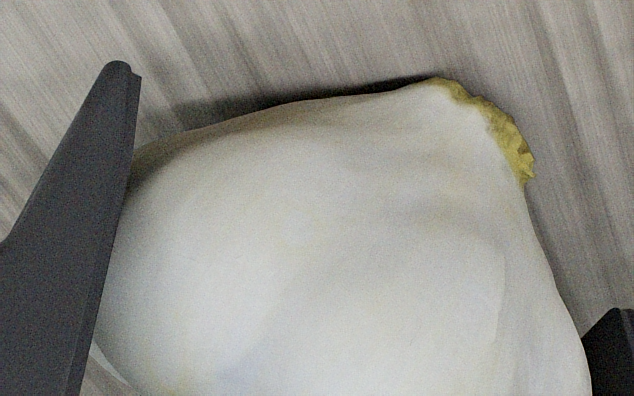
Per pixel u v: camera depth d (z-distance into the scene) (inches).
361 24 5.06
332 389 4.34
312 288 4.39
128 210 4.64
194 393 4.65
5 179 6.10
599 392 5.39
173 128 5.67
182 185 4.57
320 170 4.58
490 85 5.23
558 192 5.67
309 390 4.37
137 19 5.20
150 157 5.04
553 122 5.34
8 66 5.50
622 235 5.84
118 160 4.50
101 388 7.48
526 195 5.71
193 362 4.55
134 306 4.57
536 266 4.88
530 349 4.63
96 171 4.40
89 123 4.55
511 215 4.89
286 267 4.43
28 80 5.55
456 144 4.91
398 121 4.92
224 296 4.44
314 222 4.48
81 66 5.44
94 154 4.45
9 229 6.40
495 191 4.89
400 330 4.31
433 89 5.03
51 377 3.70
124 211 4.65
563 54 5.05
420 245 4.44
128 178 4.97
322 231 4.47
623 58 5.03
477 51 5.09
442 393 4.35
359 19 5.04
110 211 4.33
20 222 4.11
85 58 5.40
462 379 4.36
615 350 5.41
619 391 5.28
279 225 4.46
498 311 4.46
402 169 4.70
